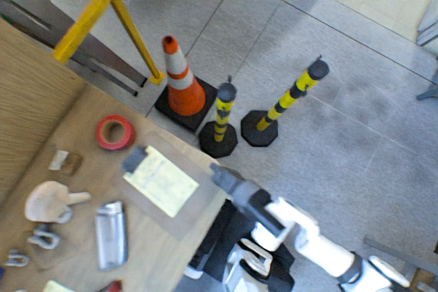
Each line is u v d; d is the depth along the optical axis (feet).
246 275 2.855
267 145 5.372
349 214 5.276
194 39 5.820
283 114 5.578
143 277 2.360
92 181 2.485
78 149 2.530
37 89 2.094
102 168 2.505
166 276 2.363
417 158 5.462
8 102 1.913
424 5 5.991
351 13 5.954
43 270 2.361
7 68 1.761
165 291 2.344
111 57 4.118
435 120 5.590
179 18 5.894
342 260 1.683
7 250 2.384
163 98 5.292
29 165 2.507
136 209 2.450
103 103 2.602
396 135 5.532
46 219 1.846
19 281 2.345
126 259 2.372
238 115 5.566
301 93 2.891
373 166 5.428
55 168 2.389
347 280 1.660
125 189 2.467
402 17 5.940
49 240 2.401
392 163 5.441
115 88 5.630
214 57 5.760
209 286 5.045
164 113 5.421
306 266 5.117
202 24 5.877
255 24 5.889
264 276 3.013
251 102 5.612
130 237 2.411
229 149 5.311
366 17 5.942
